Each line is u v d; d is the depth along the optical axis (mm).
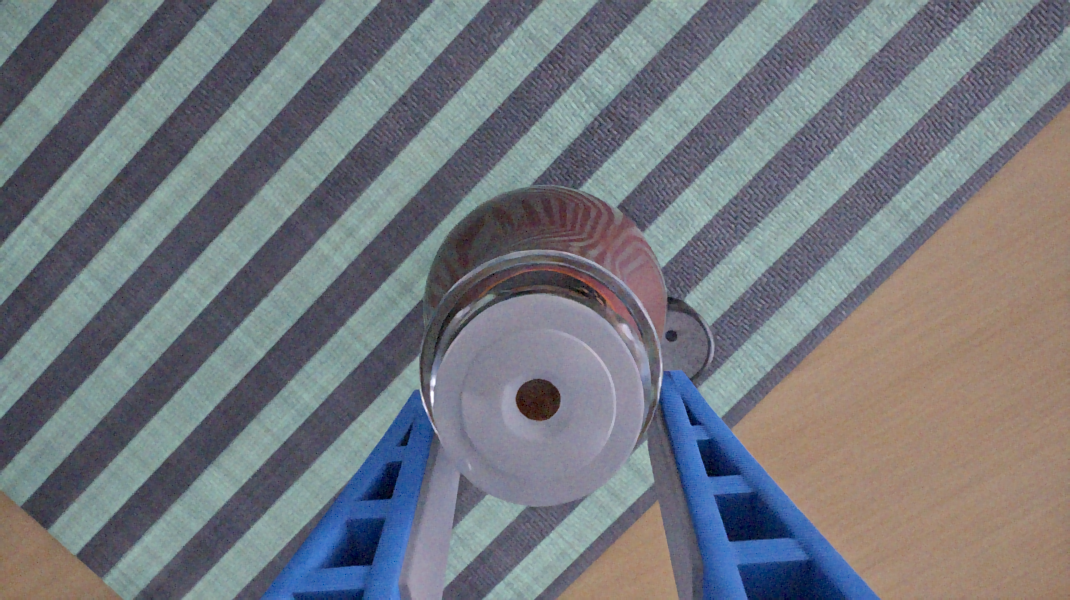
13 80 240
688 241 242
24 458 254
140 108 240
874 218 240
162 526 256
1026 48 234
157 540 256
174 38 238
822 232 241
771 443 251
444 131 240
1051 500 251
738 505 80
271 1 236
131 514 255
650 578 256
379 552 76
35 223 245
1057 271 243
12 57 239
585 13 235
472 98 238
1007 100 236
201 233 245
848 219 241
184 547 256
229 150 241
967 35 234
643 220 242
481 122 239
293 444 252
